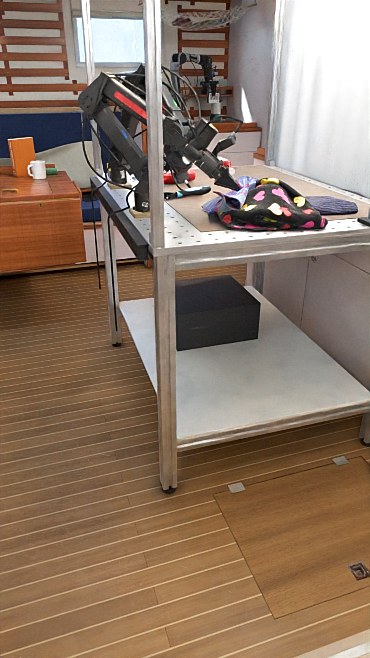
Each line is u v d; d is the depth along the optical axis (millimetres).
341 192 1806
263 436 1900
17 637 1220
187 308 1991
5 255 2458
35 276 3433
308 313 2317
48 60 3353
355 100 1725
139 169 1439
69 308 2956
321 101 1914
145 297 3101
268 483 1680
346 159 1822
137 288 3234
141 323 2255
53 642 1209
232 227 1367
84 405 2082
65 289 3221
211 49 3657
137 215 1475
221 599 1307
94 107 1353
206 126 1345
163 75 3633
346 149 1811
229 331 2055
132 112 1366
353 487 1663
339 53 1786
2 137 3365
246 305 2021
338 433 1915
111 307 2422
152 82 1045
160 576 1368
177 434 1554
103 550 1444
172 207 1596
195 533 1497
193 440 1564
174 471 1601
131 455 1806
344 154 1826
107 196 1768
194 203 1645
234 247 1283
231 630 1234
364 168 1745
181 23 3107
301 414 1656
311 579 1359
